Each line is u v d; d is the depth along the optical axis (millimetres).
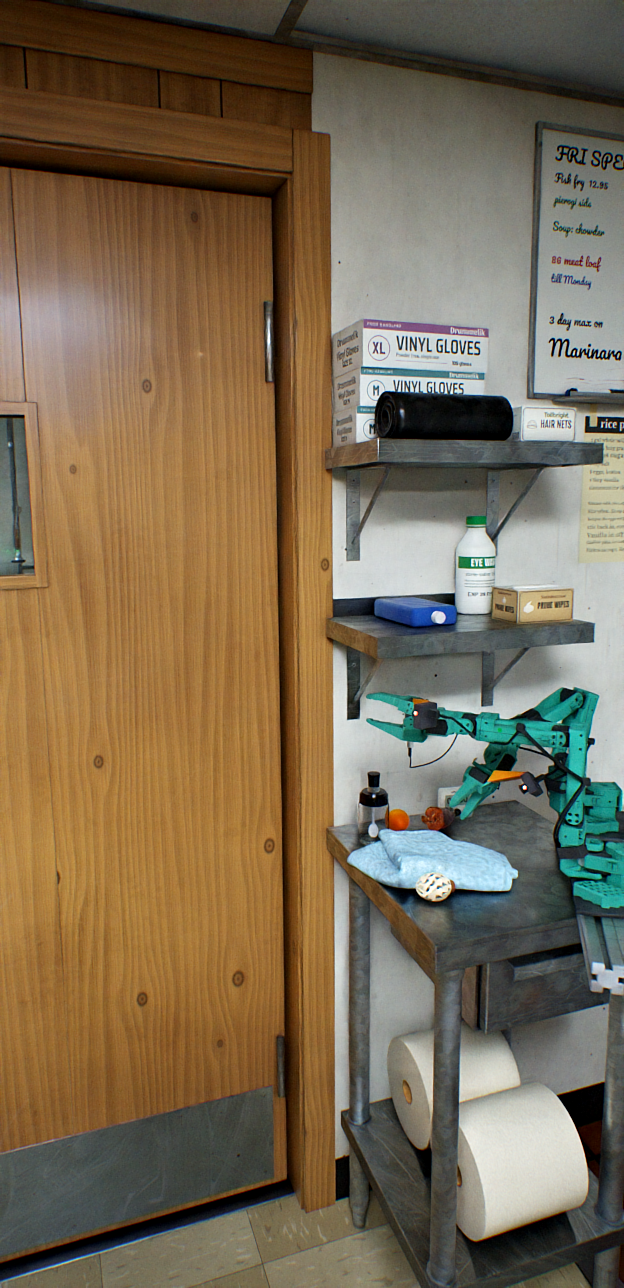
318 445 1424
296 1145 1685
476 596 1495
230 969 1622
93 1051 1555
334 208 1381
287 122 1334
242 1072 1668
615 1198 1356
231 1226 1648
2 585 1364
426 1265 1294
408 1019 1696
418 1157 1508
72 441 1370
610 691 1735
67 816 1467
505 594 1406
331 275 1398
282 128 1320
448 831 1512
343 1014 1642
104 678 1450
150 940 1557
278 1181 1752
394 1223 1384
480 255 1481
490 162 1459
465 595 1503
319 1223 1652
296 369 1391
